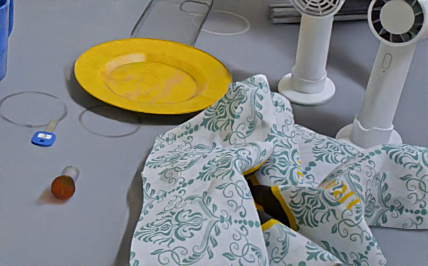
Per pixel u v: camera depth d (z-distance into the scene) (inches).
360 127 36.17
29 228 31.19
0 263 29.50
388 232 31.71
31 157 35.13
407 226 31.70
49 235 30.89
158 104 38.10
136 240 28.73
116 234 31.06
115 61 41.83
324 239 30.32
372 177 30.53
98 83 39.53
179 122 37.89
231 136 33.17
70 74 41.34
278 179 32.97
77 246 30.42
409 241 31.30
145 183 32.08
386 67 35.13
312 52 38.87
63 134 36.71
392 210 31.67
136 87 40.06
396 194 31.54
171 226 28.76
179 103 38.23
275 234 29.67
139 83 40.40
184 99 39.24
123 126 37.44
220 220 28.42
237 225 28.56
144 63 42.16
